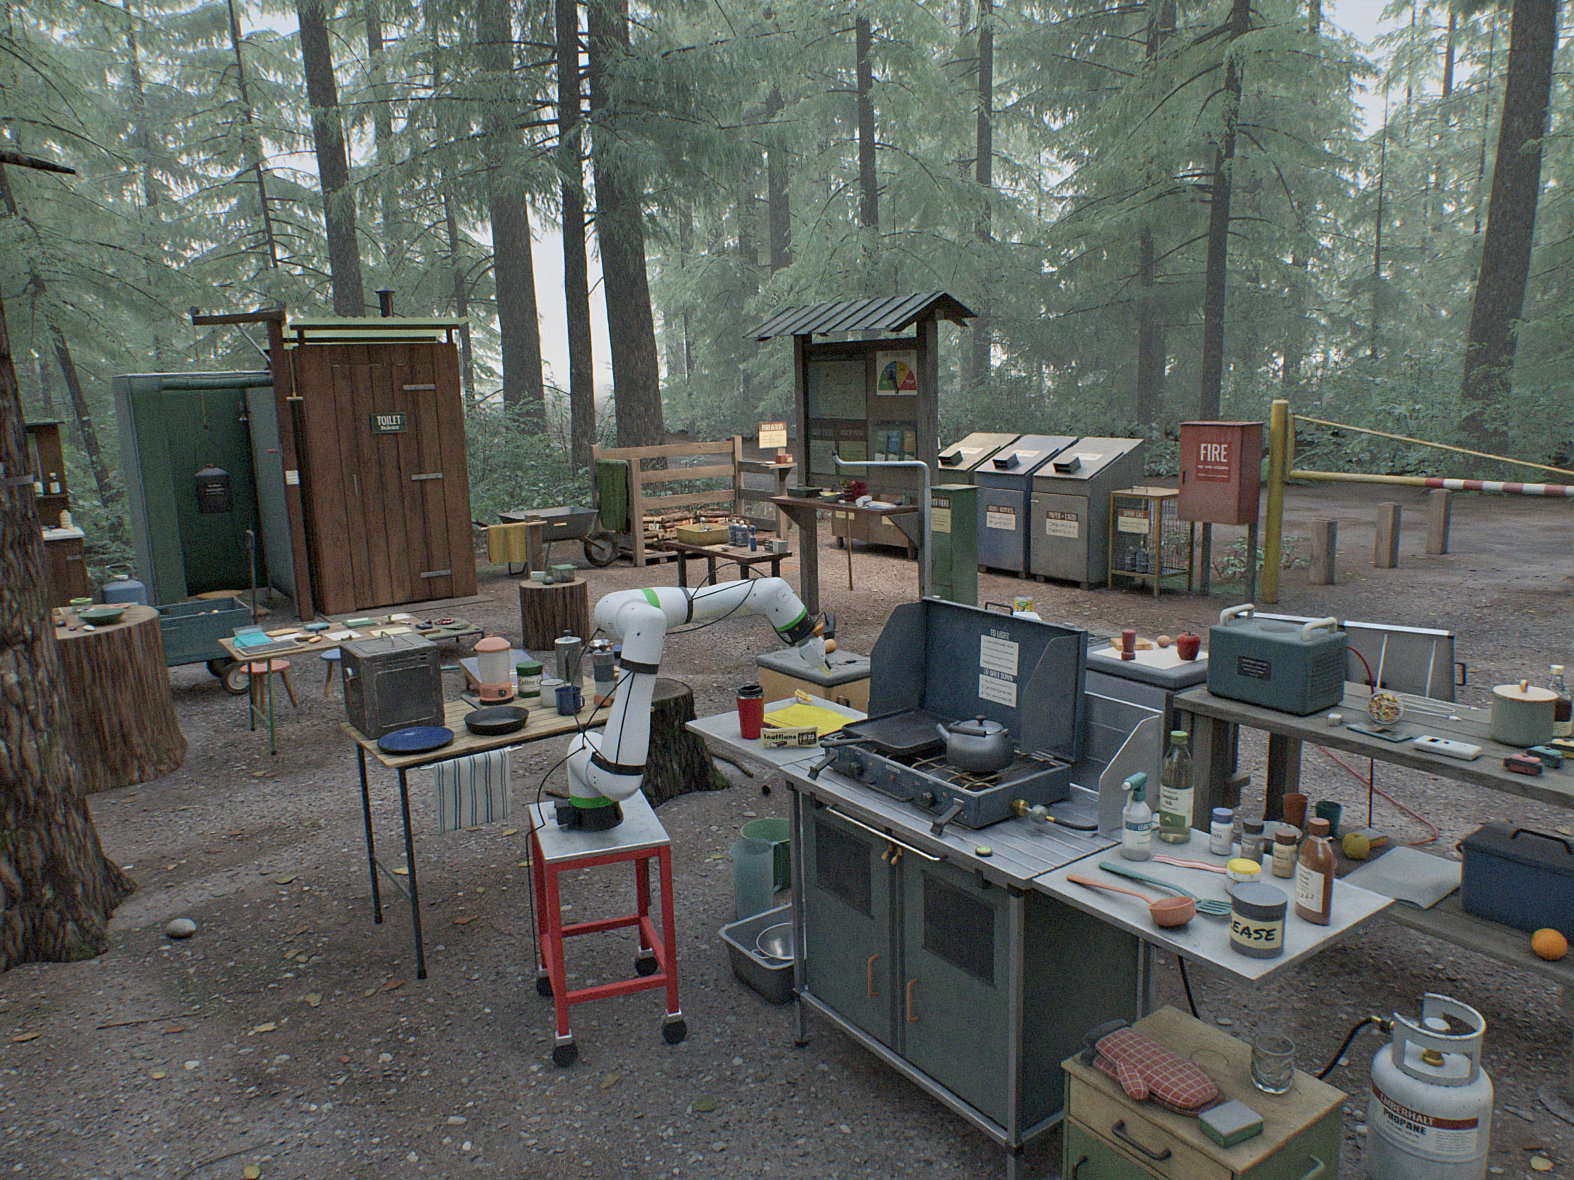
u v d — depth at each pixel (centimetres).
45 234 1075.3
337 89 2427.4
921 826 261.6
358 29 2508.9
